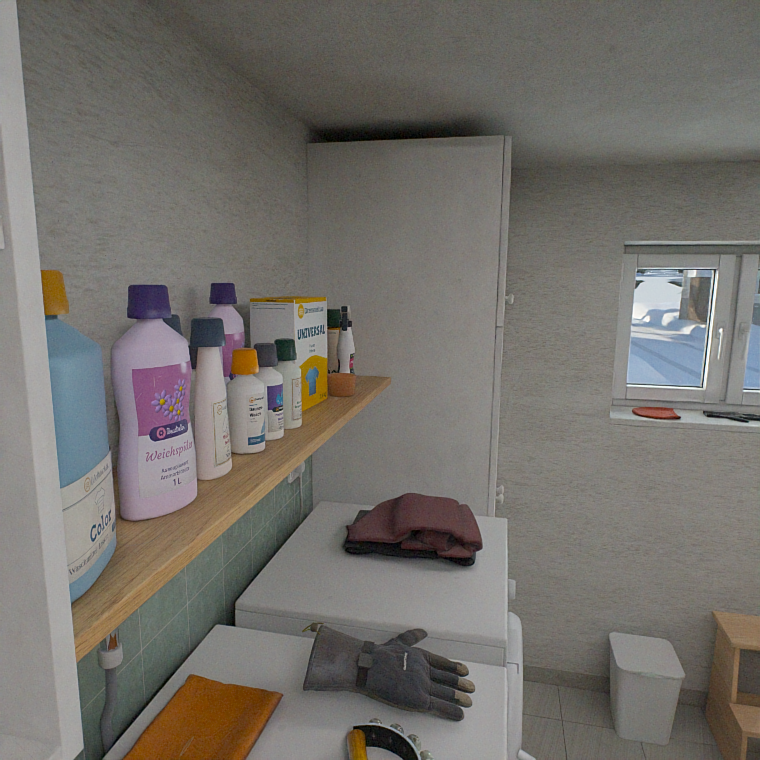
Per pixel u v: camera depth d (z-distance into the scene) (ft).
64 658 1.250
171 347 2.320
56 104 2.546
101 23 2.796
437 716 3.052
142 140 3.146
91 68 2.744
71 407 1.684
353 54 3.803
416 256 5.580
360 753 2.680
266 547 5.046
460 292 5.547
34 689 1.245
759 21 3.260
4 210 1.061
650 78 4.197
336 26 3.382
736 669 7.233
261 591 4.247
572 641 8.565
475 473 5.817
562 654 8.633
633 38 3.507
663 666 7.529
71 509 1.693
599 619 8.419
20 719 1.269
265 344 3.427
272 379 3.416
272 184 4.875
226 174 4.085
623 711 7.624
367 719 3.026
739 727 6.909
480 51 3.731
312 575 4.482
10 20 1.042
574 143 6.219
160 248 3.355
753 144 6.182
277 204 5.000
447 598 4.179
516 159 7.080
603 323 7.723
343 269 5.758
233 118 4.147
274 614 4.059
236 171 4.231
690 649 8.206
